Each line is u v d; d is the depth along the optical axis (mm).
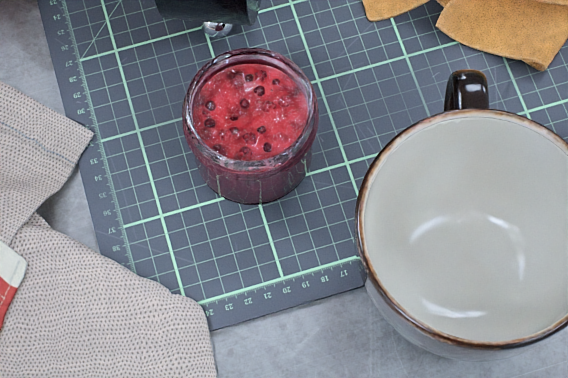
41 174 575
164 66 597
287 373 538
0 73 602
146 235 562
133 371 535
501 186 542
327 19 606
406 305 533
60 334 539
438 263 546
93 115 587
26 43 608
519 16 600
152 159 577
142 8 611
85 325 536
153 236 562
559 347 540
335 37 602
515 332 518
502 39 594
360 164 574
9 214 548
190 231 562
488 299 539
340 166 574
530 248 542
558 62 594
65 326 539
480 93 510
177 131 583
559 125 580
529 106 584
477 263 546
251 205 567
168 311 537
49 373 535
